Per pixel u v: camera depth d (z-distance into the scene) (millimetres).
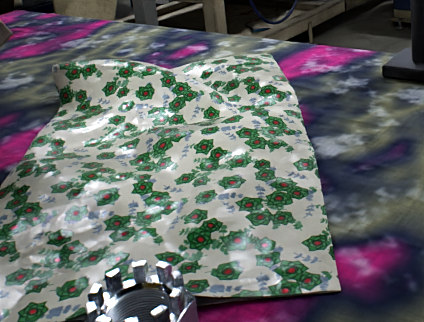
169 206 409
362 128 506
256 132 479
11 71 724
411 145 471
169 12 4021
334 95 578
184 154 465
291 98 569
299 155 451
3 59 774
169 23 3755
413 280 327
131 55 748
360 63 657
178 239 371
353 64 656
